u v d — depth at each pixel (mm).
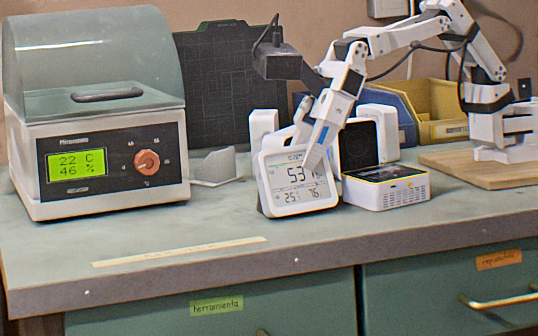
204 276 891
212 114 1377
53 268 898
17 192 1236
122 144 1078
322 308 937
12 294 846
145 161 1072
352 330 946
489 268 984
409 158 1271
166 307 897
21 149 1106
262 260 906
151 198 1090
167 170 1094
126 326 887
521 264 994
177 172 1098
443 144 1348
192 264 888
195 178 1220
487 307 945
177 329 900
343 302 943
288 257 913
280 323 926
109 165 1074
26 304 849
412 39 1073
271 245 921
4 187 1272
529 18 1691
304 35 1582
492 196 1045
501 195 1046
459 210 998
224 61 1379
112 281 869
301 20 1580
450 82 1467
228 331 913
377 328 953
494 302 949
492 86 1124
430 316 968
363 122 1171
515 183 1073
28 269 900
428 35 1082
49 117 1055
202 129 1374
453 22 1105
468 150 1240
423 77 1639
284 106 1400
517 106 1163
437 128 1348
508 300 953
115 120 1077
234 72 1383
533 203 1004
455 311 975
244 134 1388
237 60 1384
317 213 1026
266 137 1111
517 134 1157
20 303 848
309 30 1584
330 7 1593
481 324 983
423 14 1123
